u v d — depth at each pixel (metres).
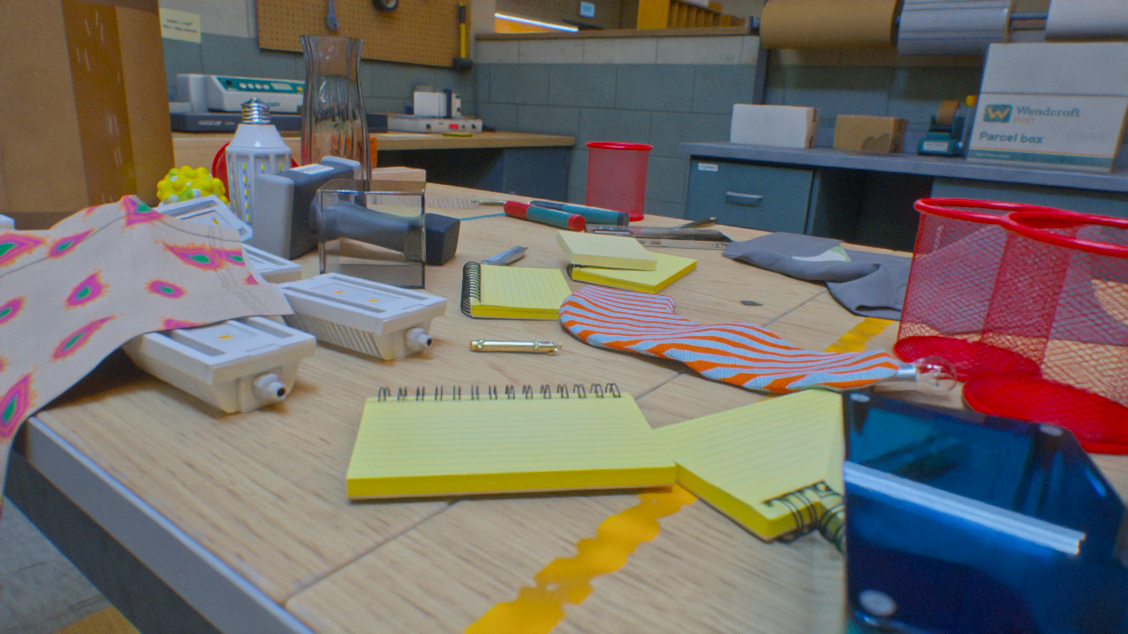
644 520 0.258
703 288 0.603
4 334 0.377
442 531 0.246
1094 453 0.329
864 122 2.448
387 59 3.301
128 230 0.430
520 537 0.244
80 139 0.673
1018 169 1.875
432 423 0.302
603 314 0.481
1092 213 1.822
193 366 0.314
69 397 0.336
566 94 3.479
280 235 0.608
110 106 0.687
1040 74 1.898
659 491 0.278
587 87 3.399
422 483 0.259
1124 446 0.328
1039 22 2.303
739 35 2.911
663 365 0.416
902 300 0.574
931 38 2.270
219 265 0.457
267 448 0.297
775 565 0.236
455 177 3.326
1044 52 1.880
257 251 0.526
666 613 0.211
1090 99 1.846
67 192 0.677
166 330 0.349
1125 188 1.749
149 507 0.255
